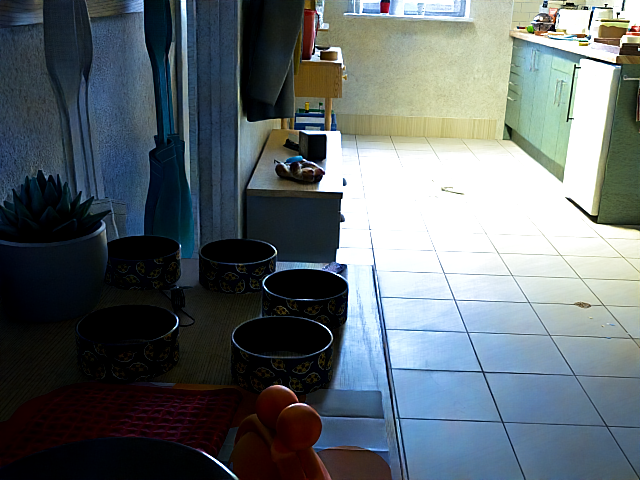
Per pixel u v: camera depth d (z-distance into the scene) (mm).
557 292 3172
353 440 407
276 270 625
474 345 2668
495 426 2170
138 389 440
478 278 3299
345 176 5028
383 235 3838
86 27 798
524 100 5807
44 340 510
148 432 389
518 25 6185
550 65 5156
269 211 2949
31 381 457
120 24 1146
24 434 384
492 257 3570
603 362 2575
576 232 3993
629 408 2291
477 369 2497
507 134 6461
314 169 3032
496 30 6209
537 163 5609
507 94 6367
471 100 6395
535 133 5466
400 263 3449
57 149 898
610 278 3352
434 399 2304
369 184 4840
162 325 507
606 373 2500
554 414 2243
